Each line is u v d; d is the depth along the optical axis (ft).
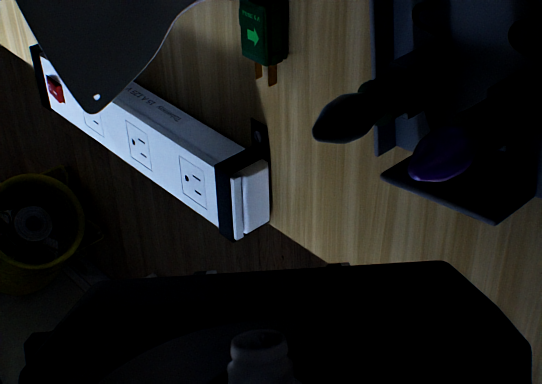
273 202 1.782
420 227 1.438
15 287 9.735
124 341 0.527
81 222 9.088
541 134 1.128
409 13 1.218
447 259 1.419
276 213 1.792
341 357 0.338
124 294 0.602
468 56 1.168
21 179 8.933
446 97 1.235
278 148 1.675
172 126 1.831
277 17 1.441
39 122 9.604
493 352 0.575
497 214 1.134
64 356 0.573
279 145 1.667
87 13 1.435
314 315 0.554
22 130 10.205
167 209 7.900
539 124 1.124
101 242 9.757
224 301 0.572
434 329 0.515
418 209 1.421
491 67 1.144
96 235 9.785
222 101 1.763
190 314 0.567
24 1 1.372
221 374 0.321
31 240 8.866
